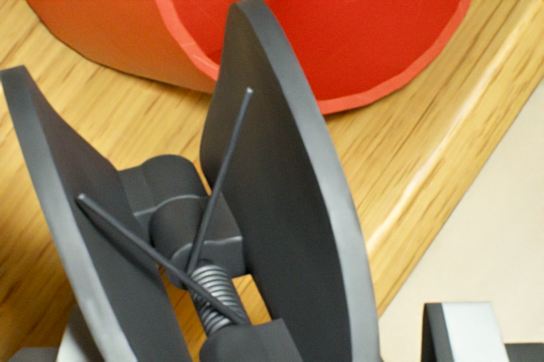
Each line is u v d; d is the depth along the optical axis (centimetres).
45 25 31.4
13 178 31.8
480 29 32.3
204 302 15.0
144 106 33.4
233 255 15.8
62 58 31.8
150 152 33.7
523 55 31.7
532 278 29.2
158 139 33.8
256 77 14.2
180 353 14.0
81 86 32.3
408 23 30.7
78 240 12.5
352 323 12.5
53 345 33.3
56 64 31.8
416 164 30.9
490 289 29.7
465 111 31.1
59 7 29.4
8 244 32.0
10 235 32.0
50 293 33.0
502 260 30.0
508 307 29.1
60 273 33.0
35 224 32.3
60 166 13.5
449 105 31.4
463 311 14.4
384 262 30.6
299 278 13.8
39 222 32.4
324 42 32.0
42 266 32.7
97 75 32.5
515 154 31.7
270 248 14.7
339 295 12.7
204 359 14.3
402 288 31.4
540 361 14.1
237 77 15.3
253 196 15.2
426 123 31.5
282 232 14.3
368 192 31.3
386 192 30.9
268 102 14.0
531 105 32.3
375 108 33.0
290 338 14.1
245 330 14.3
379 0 31.8
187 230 15.8
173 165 17.0
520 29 31.6
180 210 16.1
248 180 15.4
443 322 14.2
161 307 14.5
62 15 29.6
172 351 13.7
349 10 32.3
